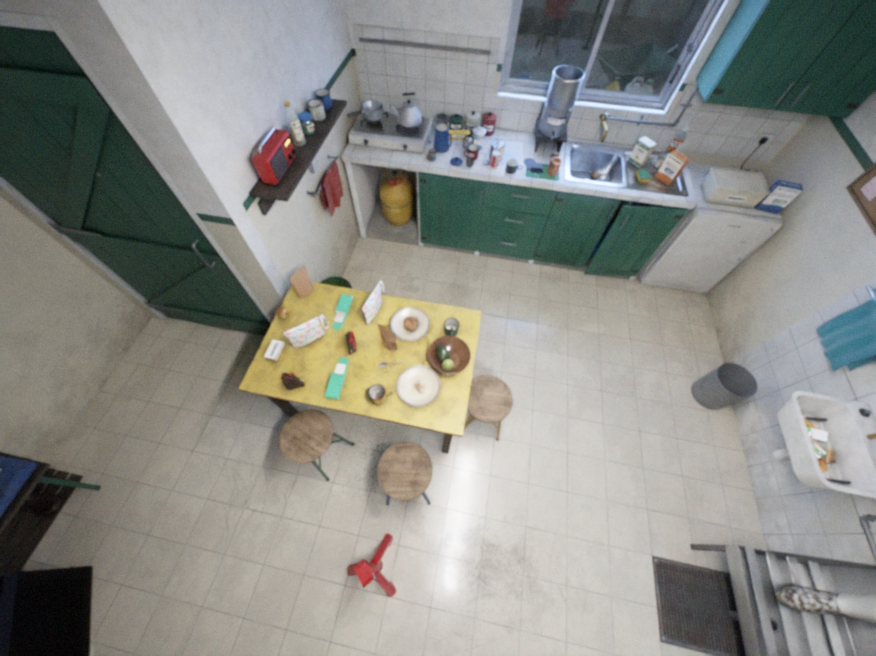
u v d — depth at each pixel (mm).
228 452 2423
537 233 2943
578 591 2046
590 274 3132
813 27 1820
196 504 2258
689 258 2812
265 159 1660
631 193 2481
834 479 1690
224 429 2502
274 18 1733
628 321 2995
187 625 1953
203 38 1361
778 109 2142
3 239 1960
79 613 1902
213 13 1385
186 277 2294
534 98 2646
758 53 1947
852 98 2028
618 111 2598
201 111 1410
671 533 2199
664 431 2522
